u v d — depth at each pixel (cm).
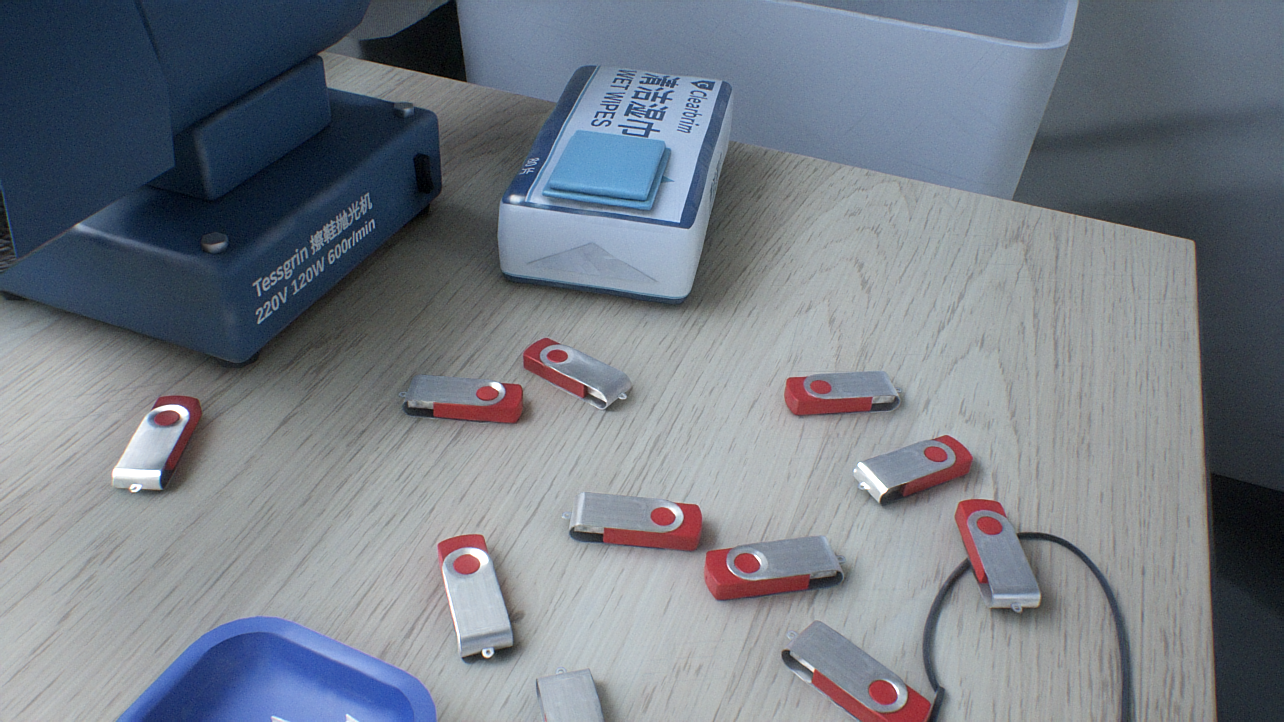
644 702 38.0
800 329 56.7
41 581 40.8
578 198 54.6
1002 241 65.3
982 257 63.6
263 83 53.4
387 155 57.5
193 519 43.7
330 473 46.2
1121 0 129.5
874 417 51.3
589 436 49.1
